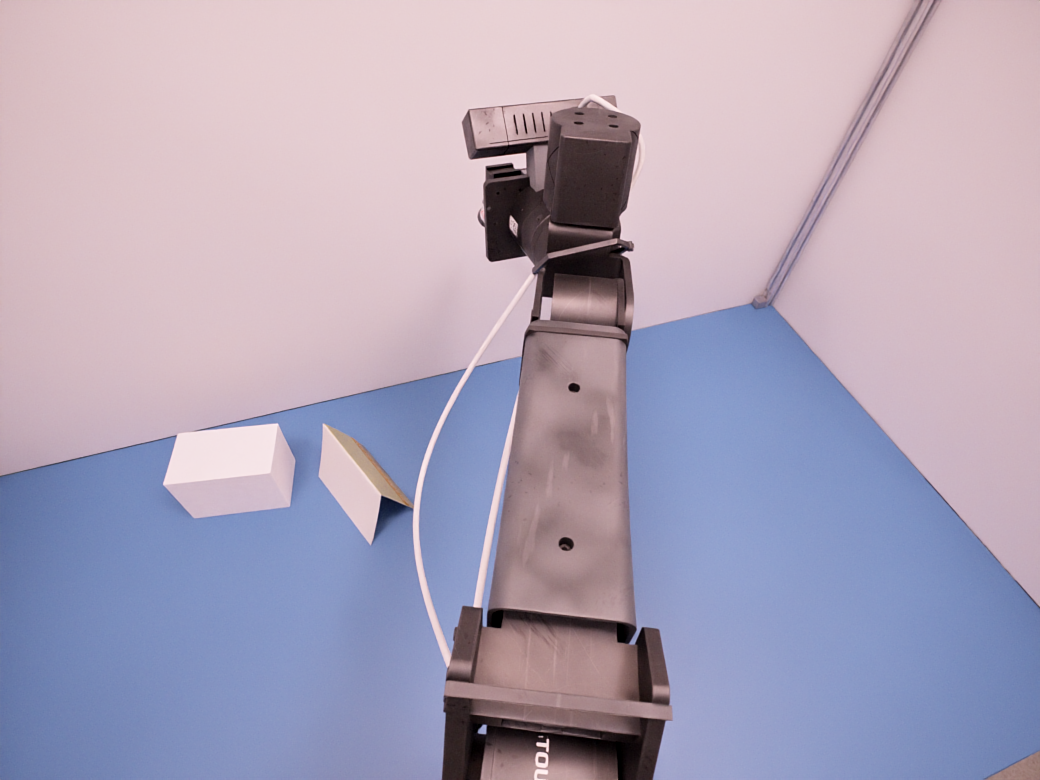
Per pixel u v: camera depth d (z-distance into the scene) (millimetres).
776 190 833
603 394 286
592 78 602
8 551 699
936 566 733
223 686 614
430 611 345
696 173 755
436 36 520
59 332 627
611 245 358
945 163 687
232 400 799
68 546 706
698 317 1017
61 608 659
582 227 364
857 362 888
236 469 680
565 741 224
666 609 685
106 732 583
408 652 643
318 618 663
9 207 513
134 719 592
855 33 667
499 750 220
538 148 419
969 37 629
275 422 837
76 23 430
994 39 607
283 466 736
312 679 622
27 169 494
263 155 551
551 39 556
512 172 455
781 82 686
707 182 774
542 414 277
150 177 533
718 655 653
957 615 693
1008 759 598
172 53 464
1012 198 626
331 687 617
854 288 860
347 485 724
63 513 734
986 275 672
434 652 644
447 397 879
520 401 286
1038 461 665
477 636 198
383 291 735
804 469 820
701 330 996
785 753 594
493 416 859
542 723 196
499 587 214
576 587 214
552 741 224
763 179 806
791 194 851
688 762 586
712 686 632
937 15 656
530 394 285
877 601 701
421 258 713
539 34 548
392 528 738
